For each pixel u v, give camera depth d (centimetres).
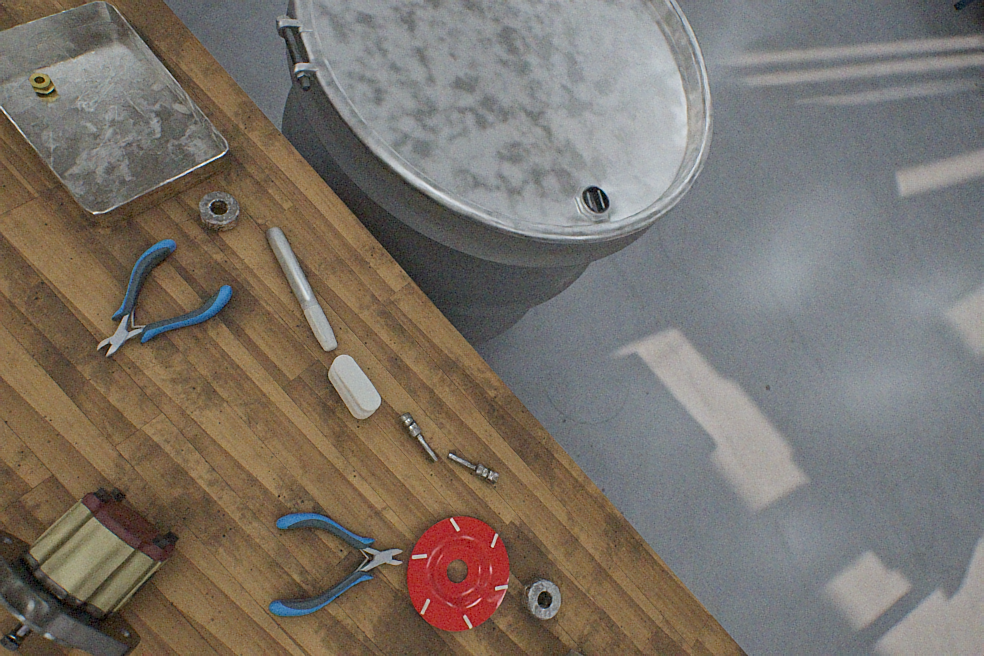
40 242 49.6
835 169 239.9
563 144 77.4
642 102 85.6
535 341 162.9
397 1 74.3
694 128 87.0
